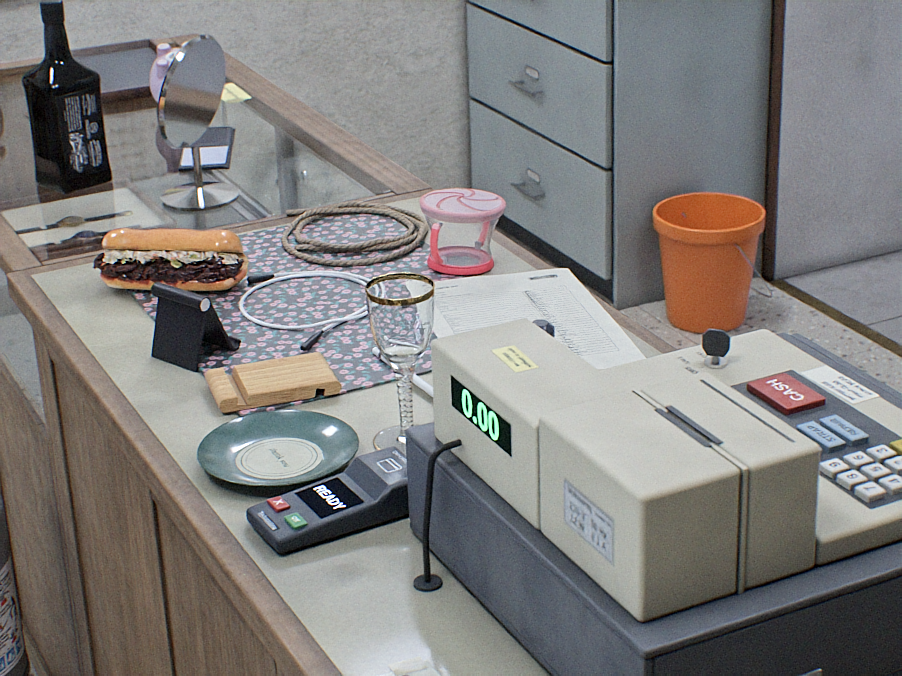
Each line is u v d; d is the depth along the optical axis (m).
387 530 1.708
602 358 2.036
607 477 1.341
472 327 2.119
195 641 1.952
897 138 4.601
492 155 4.842
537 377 1.514
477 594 1.578
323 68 4.705
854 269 4.635
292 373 1.982
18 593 3.007
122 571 2.218
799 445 1.363
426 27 4.796
